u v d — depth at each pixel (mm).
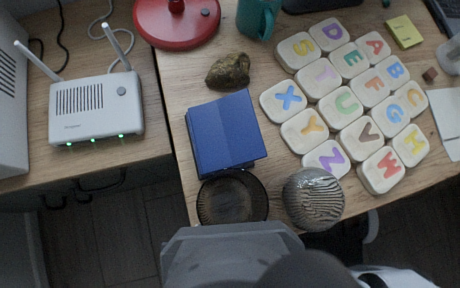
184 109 409
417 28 516
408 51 494
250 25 421
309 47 446
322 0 486
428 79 470
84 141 454
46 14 540
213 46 444
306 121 415
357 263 921
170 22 425
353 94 427
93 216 1023
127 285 969
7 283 697
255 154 331
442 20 519
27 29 525
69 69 510
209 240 185
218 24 445
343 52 448
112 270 978
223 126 351
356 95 428
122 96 470
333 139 423
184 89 418
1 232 762
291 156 407
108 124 454
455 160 439
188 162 388
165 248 191
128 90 474
